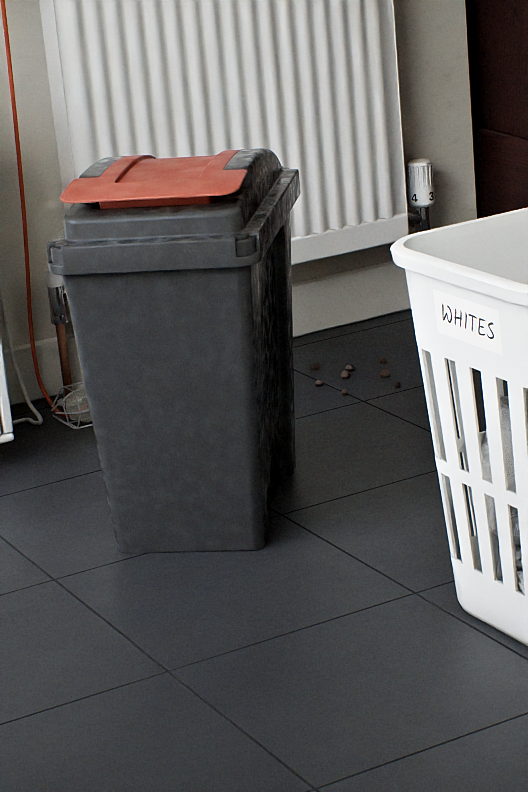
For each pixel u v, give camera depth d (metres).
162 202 2.548
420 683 2.259
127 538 2.689
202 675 2.327
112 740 2.193
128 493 2.661
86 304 2.560
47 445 3.157
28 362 3.359
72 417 3.277
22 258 3.325
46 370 3.379
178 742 2.176
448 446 2.335
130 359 2.582
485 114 3.745
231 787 2.072
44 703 2.294
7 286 3.324
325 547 2.661
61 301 3.292
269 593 2.534
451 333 2.254
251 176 2.595
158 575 2.620
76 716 2.256
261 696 2.263
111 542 2.744
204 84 3.308
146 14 3.232
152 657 2.385
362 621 2.430
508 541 2.279
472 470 2.303
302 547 2.668
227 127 3.348
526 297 2.089
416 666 2.301
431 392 2.382
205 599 2.533
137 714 2.247
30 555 2.725
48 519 2.848
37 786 2.110
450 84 3.654
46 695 2.313
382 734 2.152
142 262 2.509
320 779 2.072
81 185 2.575
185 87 3.292
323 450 3.023
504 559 2.298
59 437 3.189
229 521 2.657
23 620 2.521
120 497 2.665
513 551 2.280
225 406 2.590
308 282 3.590
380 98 3.477
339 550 2.647
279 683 2.290
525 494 2.218
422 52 3.608
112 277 2.540
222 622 2.462
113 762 2.145
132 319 2.559
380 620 2.428
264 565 2.621
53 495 2.940
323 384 3.331
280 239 2.814
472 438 2.282
